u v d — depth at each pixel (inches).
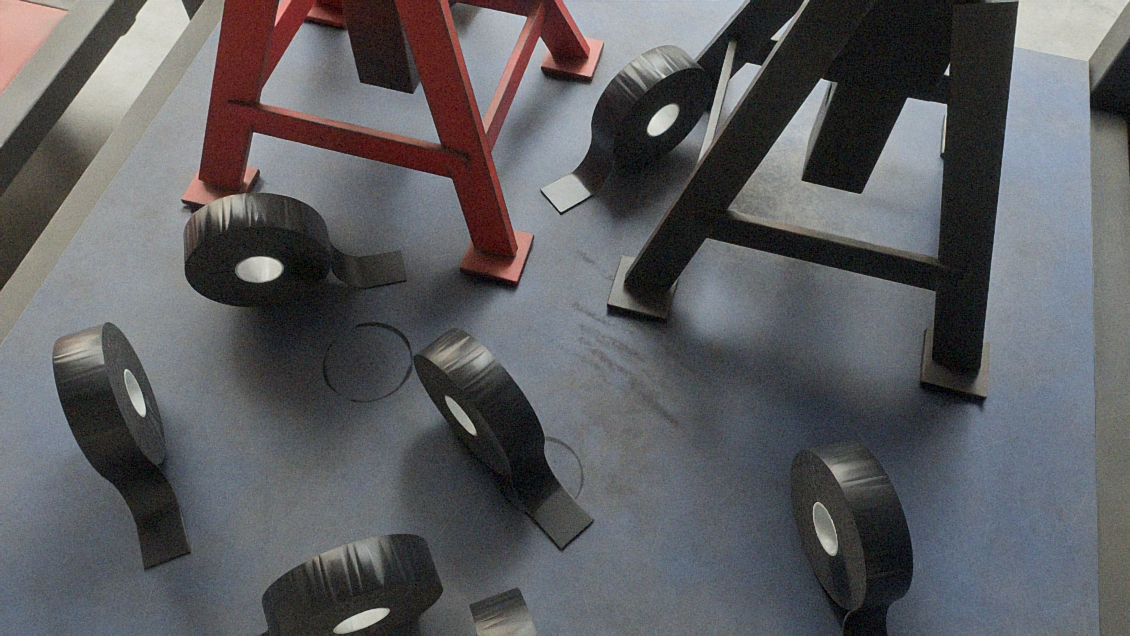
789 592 19.80
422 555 17.72
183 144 25.82
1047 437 21.76
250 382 22.11
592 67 27.28
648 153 25.24
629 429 21.67
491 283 23.67
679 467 21.21
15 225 32.35
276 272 22.24
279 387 22.06
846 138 21.32
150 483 20.12
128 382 20.47
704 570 20.01
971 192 19.31
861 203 25.20
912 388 22.35
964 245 20.18
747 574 19.99
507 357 22.58
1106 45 27.39
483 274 23.55
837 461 18.09
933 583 19.96
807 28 17.92
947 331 21.80
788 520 20.62
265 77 24.19
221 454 21.16
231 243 20.74
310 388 22.06
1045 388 22.42
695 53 28.01
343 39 28.04
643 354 22.69
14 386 21.94
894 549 17.28
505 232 23.17
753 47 24.30
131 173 25.27
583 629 19.33
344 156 25.71
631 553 20.17
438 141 26.05
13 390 21.89
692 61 23.70
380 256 23.96
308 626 16.69
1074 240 24.70
